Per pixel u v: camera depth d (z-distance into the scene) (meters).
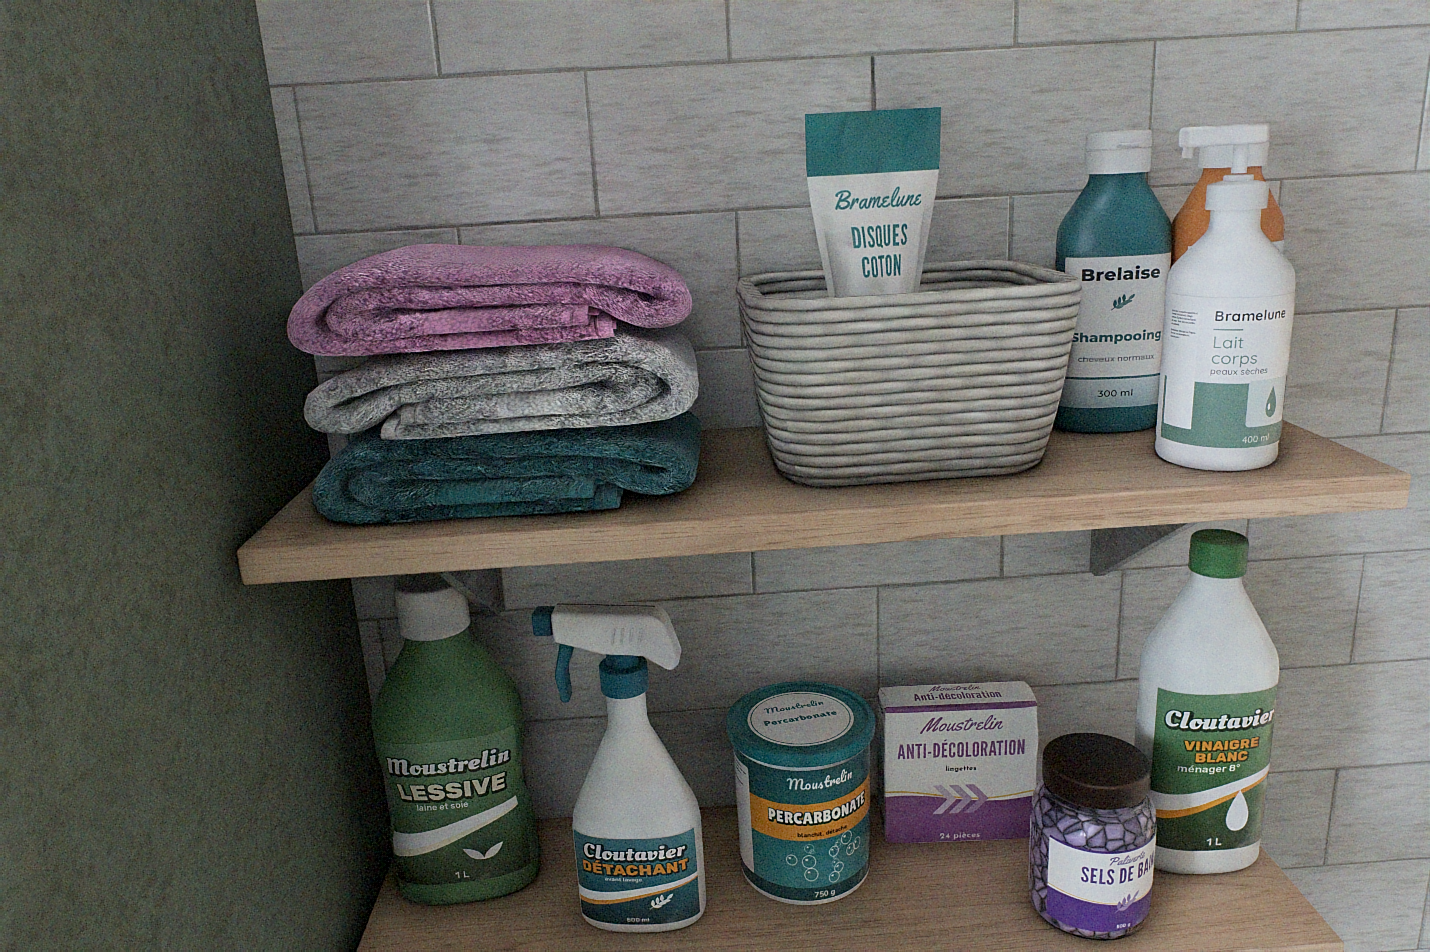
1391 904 0.963
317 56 0.720
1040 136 0.756
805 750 0.741
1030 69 0.743
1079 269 0.703
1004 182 0.764
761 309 0.613
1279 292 0.605
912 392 0.622
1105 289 0.702
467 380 0.609
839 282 0.665
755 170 0.754
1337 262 0.792
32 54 0.453
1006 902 0.766
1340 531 0.855
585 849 0.741
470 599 0.756
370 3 0.712
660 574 0.839
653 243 0.766
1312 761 0.916
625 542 0.607
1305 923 0.730
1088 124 0.755
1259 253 0.606
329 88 0.726
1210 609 0.732
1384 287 0.799
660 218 0.761
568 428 0.641
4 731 0.407
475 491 0.620
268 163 0.712
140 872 0.497
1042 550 0.848
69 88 0.479
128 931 0.484
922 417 0.629
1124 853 0.699
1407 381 0.821
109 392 0.497
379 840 0.857
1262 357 0.612
